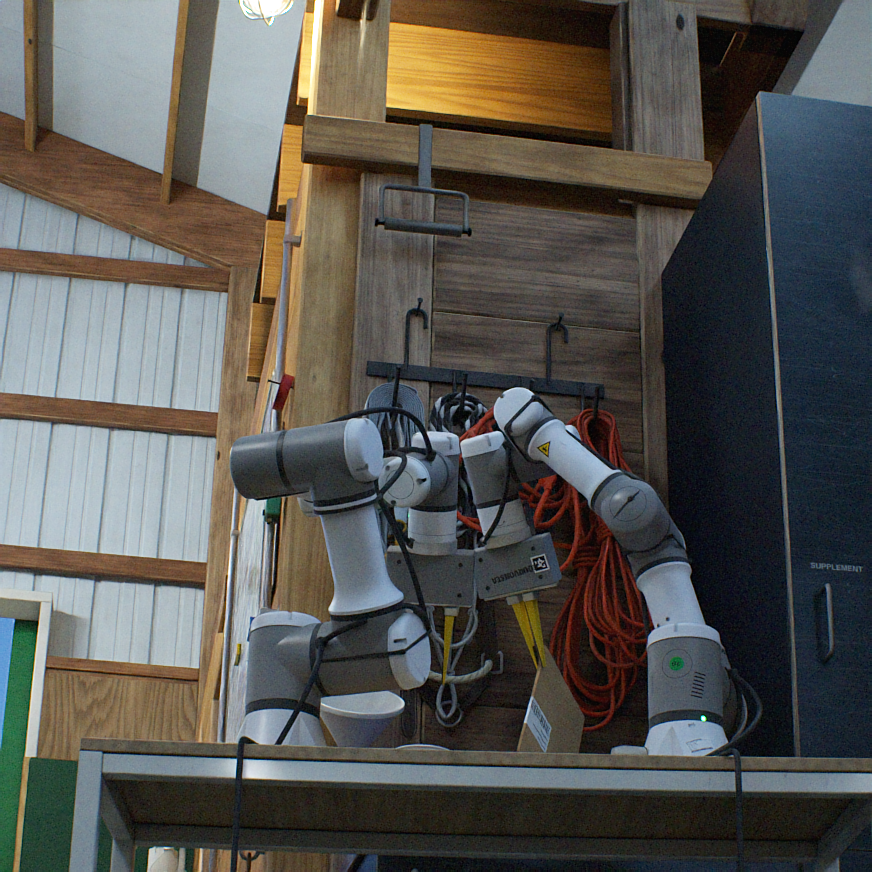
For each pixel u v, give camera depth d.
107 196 7.961
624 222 3.689
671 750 2.300
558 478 3.436
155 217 7.956
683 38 3.905
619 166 3.693
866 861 2.592
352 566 2.291
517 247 3.624
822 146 3.091
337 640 2.311
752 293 3.061
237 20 7.011
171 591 7.446
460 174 3.641
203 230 7.968
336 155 3.596
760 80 4.189
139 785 2.273
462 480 3.306
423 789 2.163
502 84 4.386
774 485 2.865
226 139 7.689
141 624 7.369
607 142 4.825
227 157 7.796
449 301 3.550
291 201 3.732
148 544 7.511
